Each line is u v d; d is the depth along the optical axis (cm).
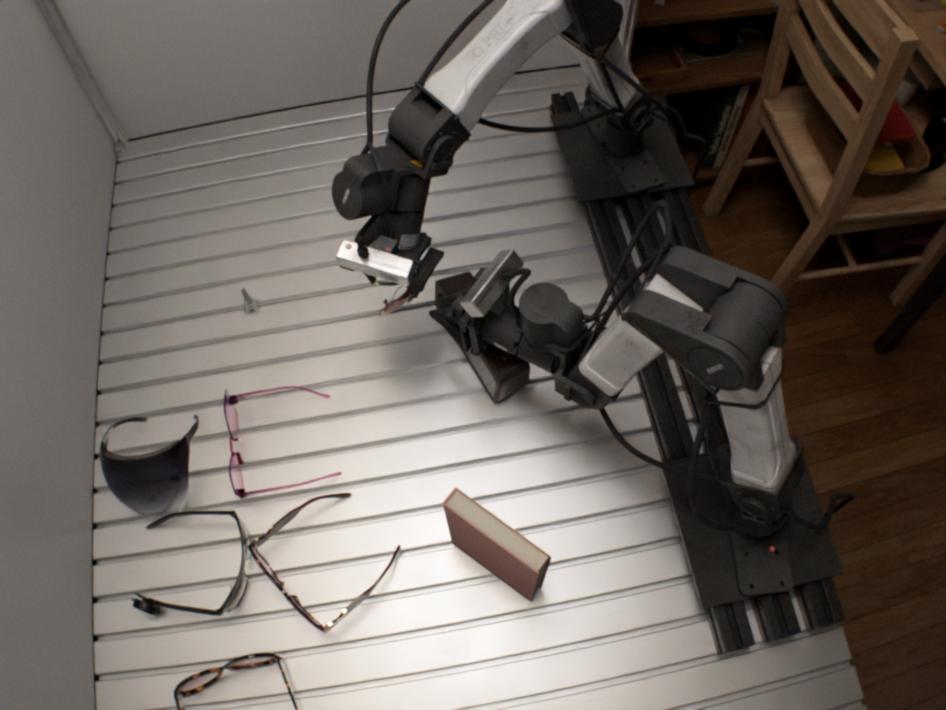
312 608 95.4
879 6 113.3
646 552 97.0
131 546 98.1
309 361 111.0
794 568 90.8
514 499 100.8
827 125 155.3
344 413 107.6
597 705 88.2
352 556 97.5
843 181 141.6
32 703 73.9
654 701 88.2
